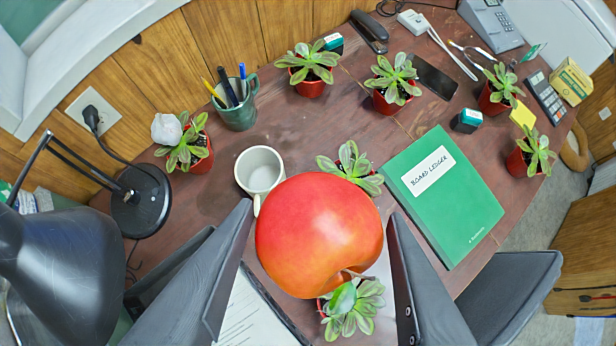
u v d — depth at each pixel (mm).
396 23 689
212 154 537
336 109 596
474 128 548
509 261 475
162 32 385
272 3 495
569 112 624
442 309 76
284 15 546
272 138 574
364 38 657
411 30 672
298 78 513
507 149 575
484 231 501
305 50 513
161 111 534
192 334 65
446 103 608
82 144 422
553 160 569
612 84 953
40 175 366
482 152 571
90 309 129
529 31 684
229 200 534
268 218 116
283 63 530
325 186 118
